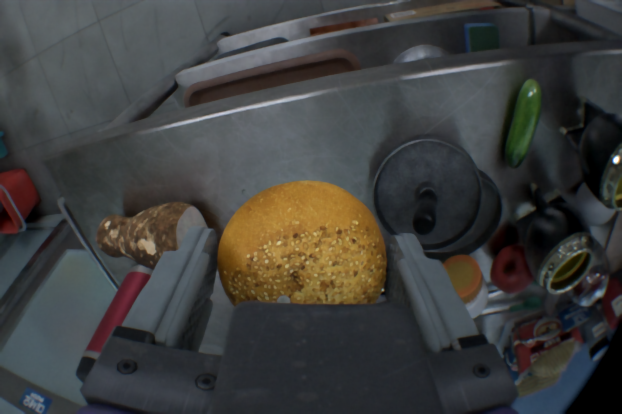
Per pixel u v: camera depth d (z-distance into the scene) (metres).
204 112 0.386
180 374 0.064
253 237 0.134
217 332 0.586
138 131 0.406
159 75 1.296
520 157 0.298
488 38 0.558
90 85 1.372
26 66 1.383
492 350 0.063
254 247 0.133
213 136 0.388
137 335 0.085
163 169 0.423
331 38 0.665
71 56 1.319
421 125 0.336
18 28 1.291
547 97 0.284
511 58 0.282
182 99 0.791
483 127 0.321
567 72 0.264
